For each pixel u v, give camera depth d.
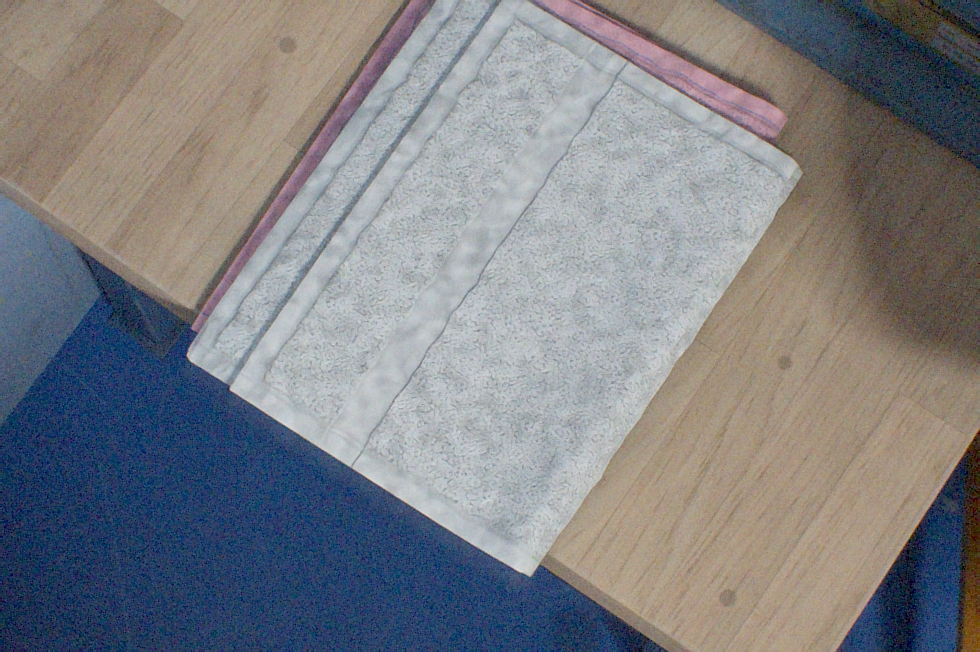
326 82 1.200
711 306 1.160
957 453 1.145
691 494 1.140
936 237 1.176
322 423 1.127
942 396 1.153
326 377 1.132
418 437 1.124
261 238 1.170
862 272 1.171
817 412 1.151
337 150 1.174
